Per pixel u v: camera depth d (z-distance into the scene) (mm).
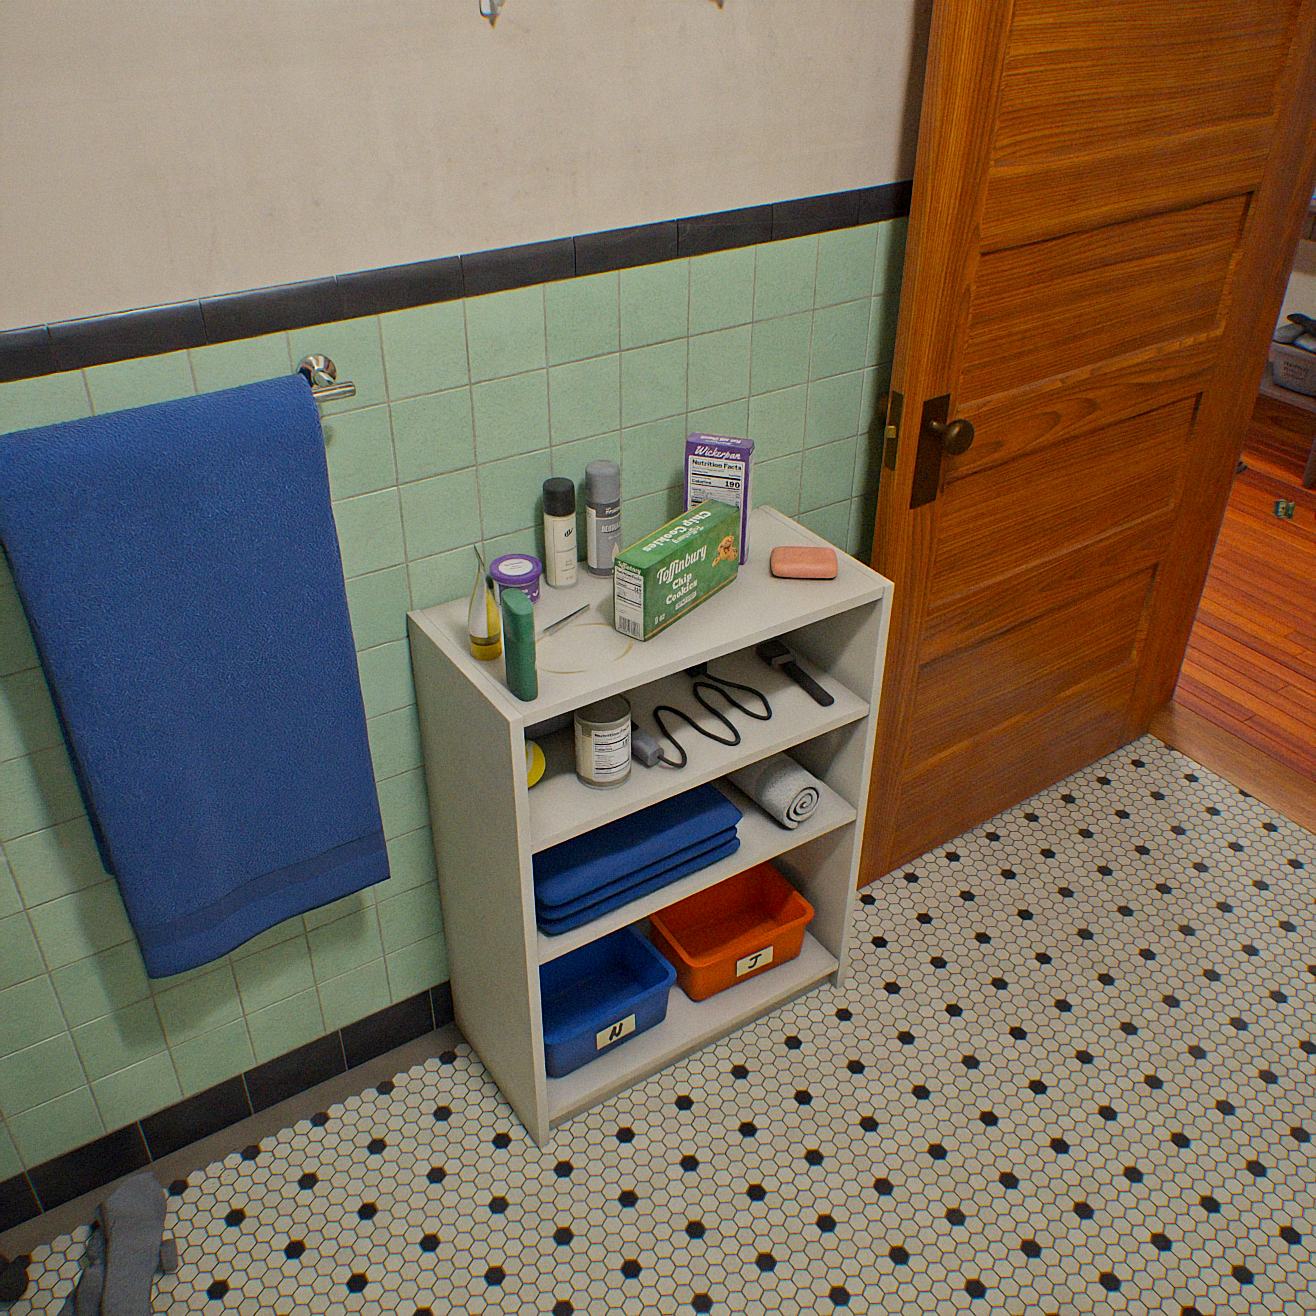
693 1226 1836
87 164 1254
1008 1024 2149
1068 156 1817
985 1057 2090
